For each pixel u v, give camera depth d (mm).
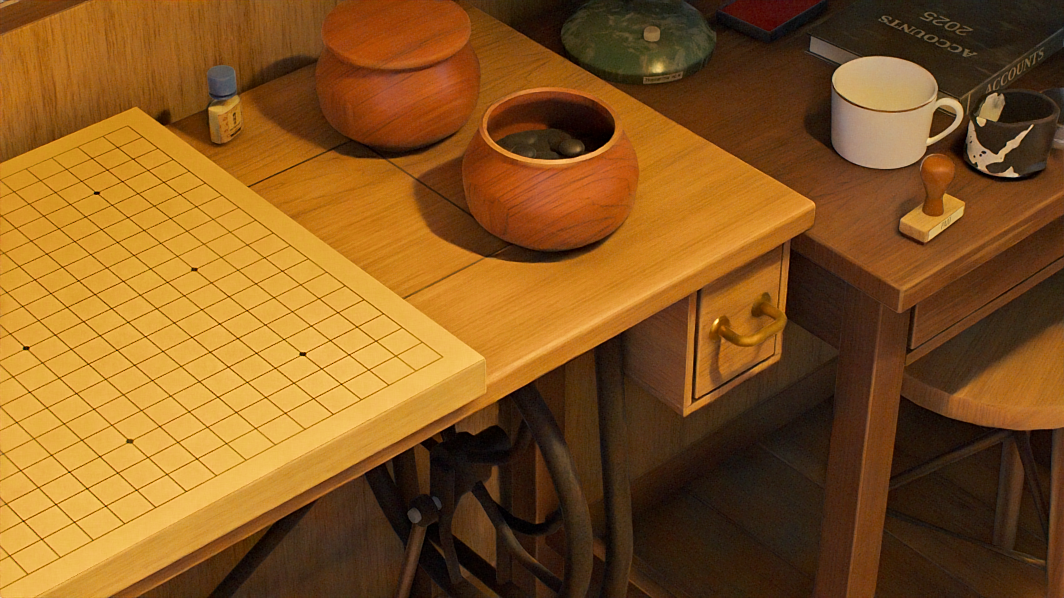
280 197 1721
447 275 1639
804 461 2638
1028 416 2043
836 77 1873
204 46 1822
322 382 1491
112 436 1445
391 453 1505
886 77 1902
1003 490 2445
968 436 2675
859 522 1914
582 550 1808
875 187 1842
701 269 1653
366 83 1723
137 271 1591
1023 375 2074
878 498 1918
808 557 2506
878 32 2002
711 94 1958
